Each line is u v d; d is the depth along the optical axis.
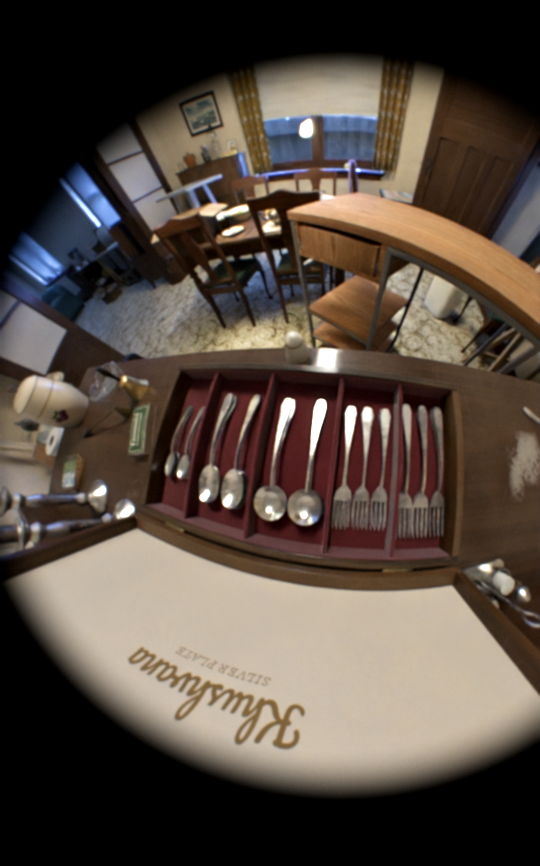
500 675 0.053
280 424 0.250
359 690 0.061
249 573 0.168
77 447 0.253
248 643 0.085
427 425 0.270
